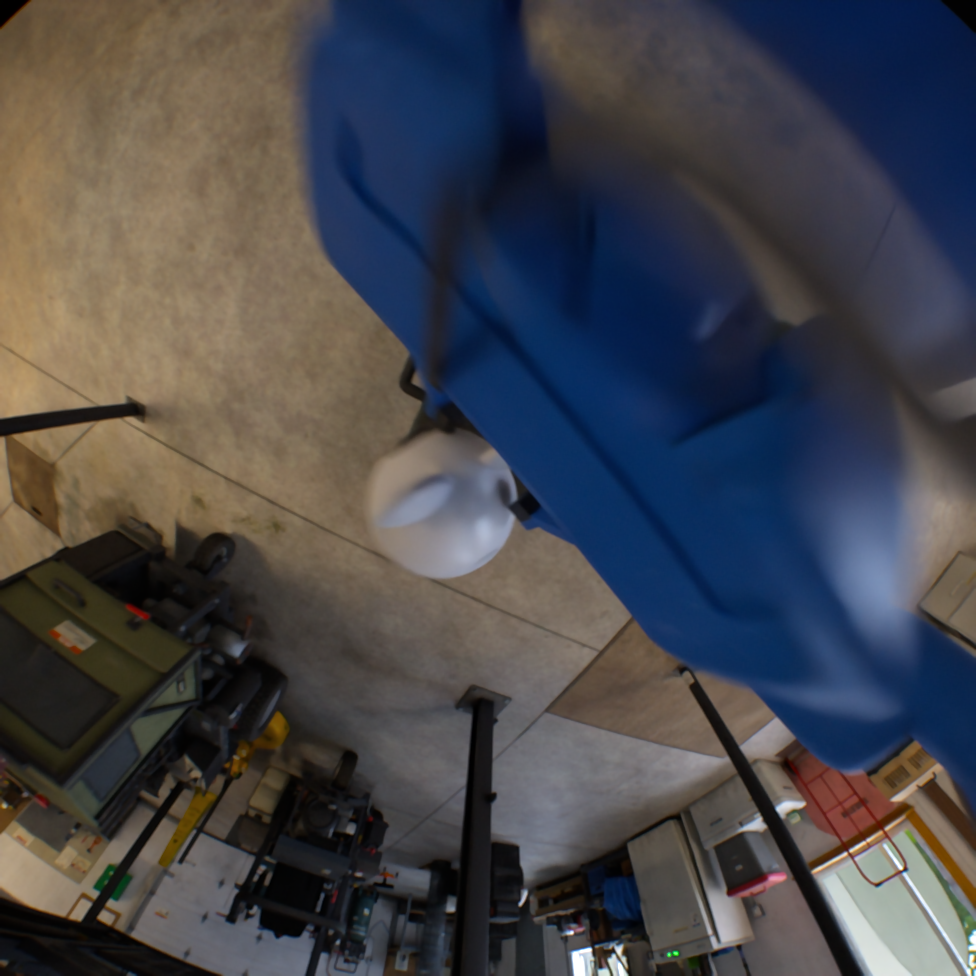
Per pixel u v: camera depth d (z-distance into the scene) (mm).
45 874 1944
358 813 2063
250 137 845
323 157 58
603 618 1610
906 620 177
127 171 841
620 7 633
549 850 2926
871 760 165
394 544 148
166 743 1178
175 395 1237
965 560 1350
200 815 2690
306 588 1602
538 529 1432
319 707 1990
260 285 1073
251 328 1136
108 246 963
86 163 793
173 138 811
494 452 126
